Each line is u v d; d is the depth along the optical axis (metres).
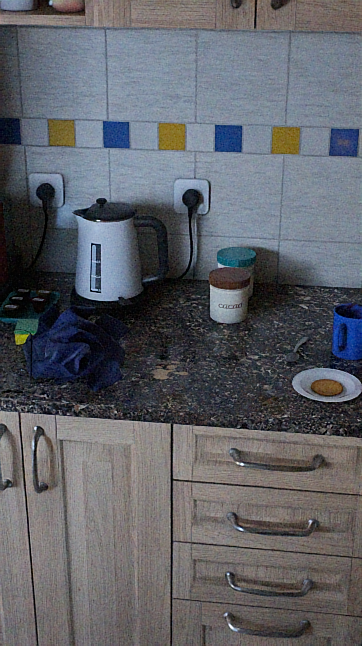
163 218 2.121
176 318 1.959
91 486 1.738
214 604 1.816
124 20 1.636
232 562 1.767
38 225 2.173
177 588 1.812
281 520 1.709
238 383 1.686
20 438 1.714
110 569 1.817
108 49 1.976
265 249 2.118
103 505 1.753
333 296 2.075
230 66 1.955
